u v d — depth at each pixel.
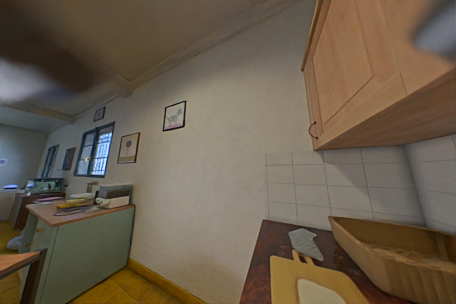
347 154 0.563
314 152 0.621
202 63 1.133
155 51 1.225
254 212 0.706
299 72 0.727
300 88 0.710
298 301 0.231
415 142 0.451
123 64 1.376
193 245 0.848
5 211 2.087
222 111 0.934
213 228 0.803
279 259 0.350
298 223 0.601
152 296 0.840
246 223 0.716
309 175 0.614
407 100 0.191
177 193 0.997
